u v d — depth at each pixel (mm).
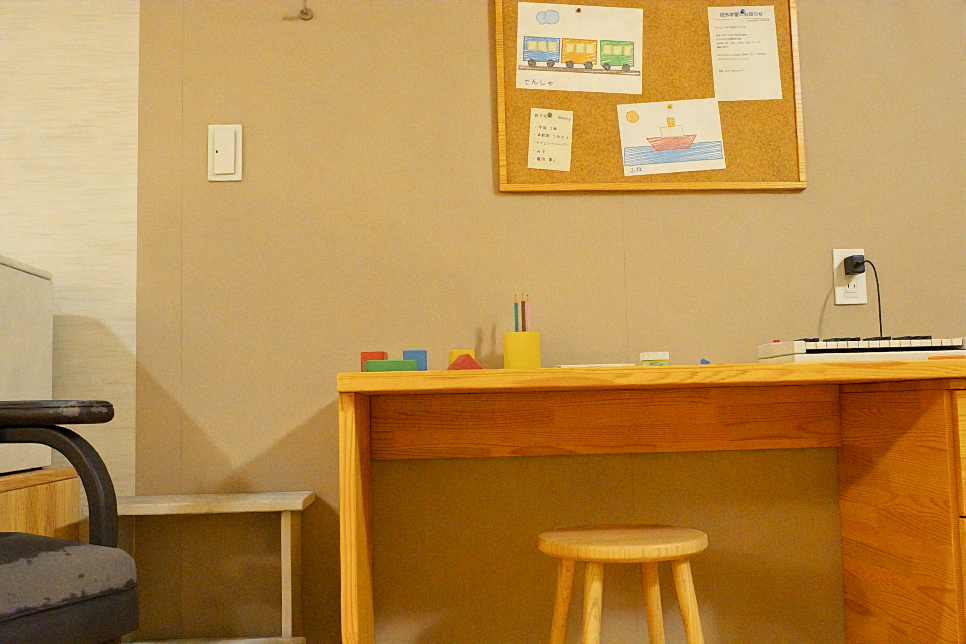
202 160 2002
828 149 2091
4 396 1679
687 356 2031
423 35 2055
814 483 2024
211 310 1976
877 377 1538
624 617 1975
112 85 2004
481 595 1960
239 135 2006
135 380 1955
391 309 2000
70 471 1879
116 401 1949
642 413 1983
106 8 2018
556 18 2063
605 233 2043
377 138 2029
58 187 1979
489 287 2017
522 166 2030
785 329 2049
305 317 1987
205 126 2008
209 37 2025
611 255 2039
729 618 1988
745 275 2054
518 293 2020
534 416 1968
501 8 2053
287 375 1974
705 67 2075
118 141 1995
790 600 2000
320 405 1973
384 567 1953
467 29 2063
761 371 1527
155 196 1989
